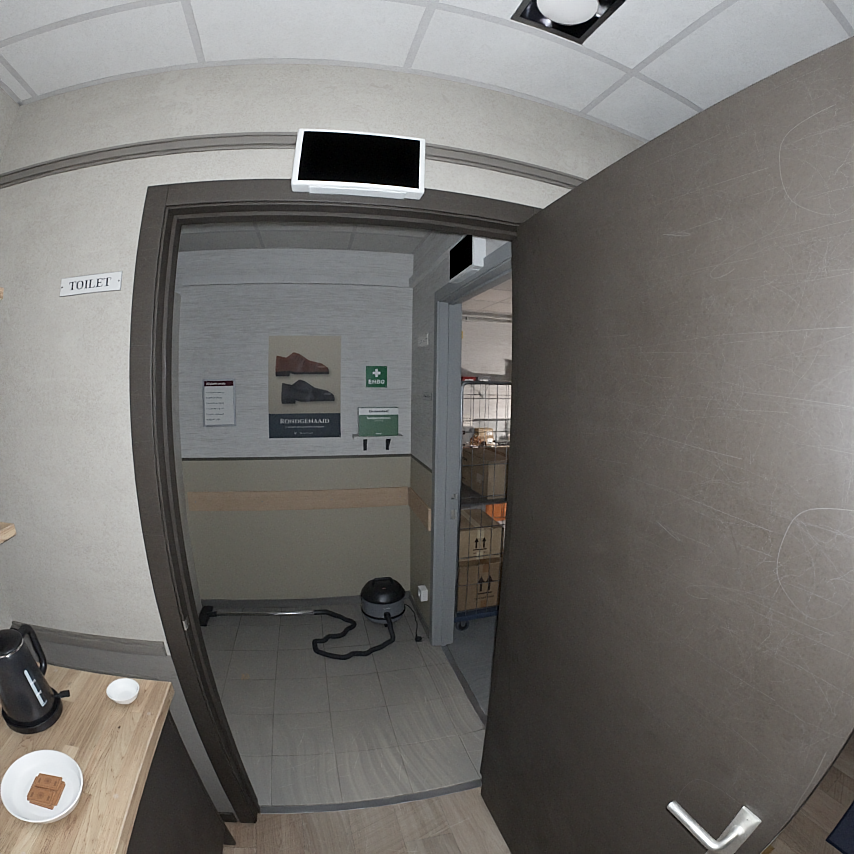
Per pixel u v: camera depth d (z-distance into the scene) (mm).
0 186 616
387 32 745
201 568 2647
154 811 525
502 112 1013
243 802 998
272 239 2392
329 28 710
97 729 568
